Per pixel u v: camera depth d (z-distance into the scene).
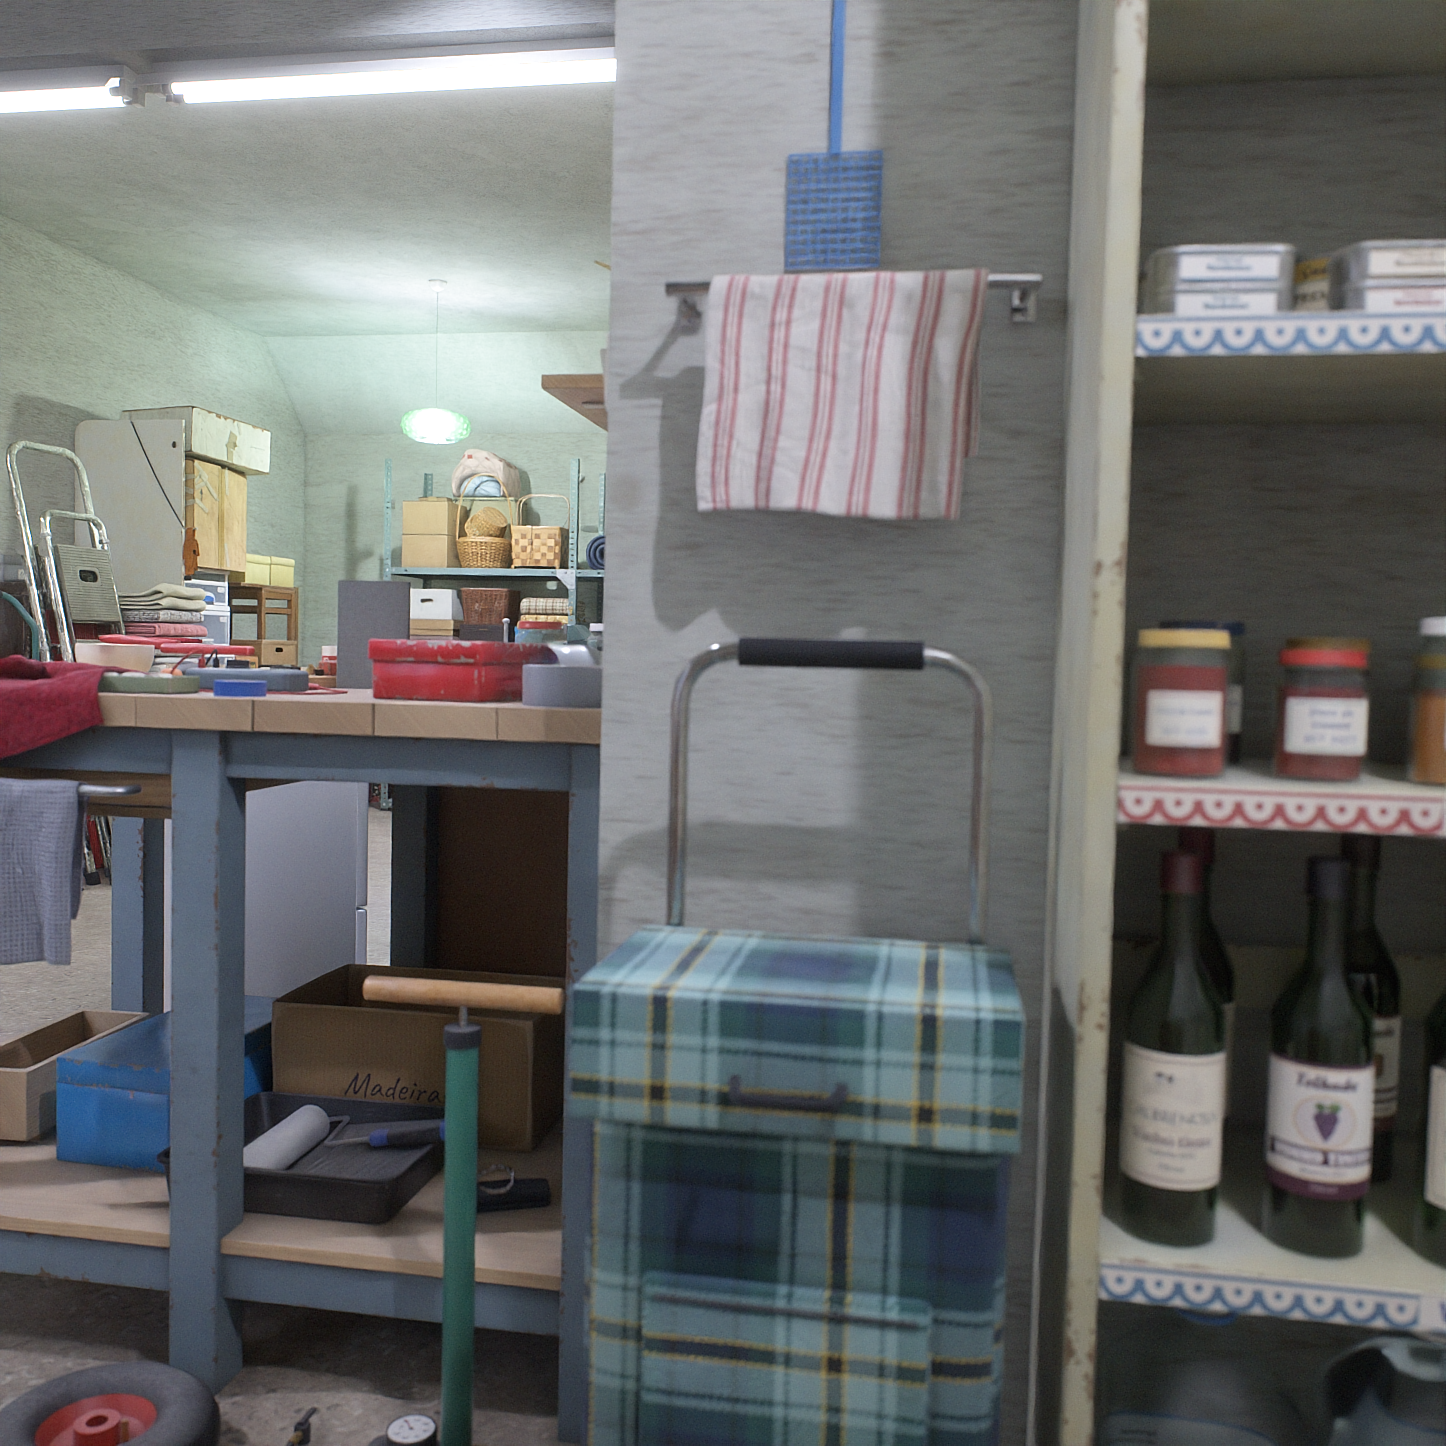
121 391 6.423
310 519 8.267
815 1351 0.979
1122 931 1.288
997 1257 0.975
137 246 5.993
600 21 3.225
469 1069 1.459
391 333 7.548
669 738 1.358
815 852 1.337
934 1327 0.975
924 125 1.288
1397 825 0.929
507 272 6.265
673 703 1.219
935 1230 0.972
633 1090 0.986
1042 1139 1.246
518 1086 1.936
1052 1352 1.079
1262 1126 1.273
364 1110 1.957
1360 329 0.920
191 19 3.408
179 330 6.885
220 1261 1.637
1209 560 1.259
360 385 7.894
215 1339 1.633
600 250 5.885
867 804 1.325
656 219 1.337
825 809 1.333
